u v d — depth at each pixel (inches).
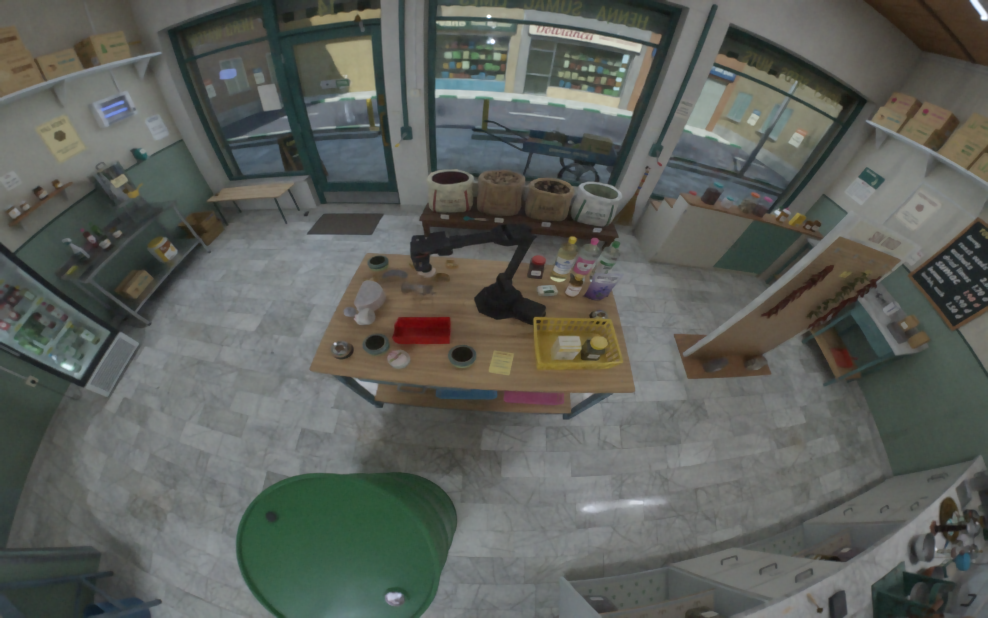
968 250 35.75
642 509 51.17
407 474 51.83
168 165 72.60
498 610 33.97
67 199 36.50
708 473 57.00
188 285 79.51
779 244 95.44
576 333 47.18
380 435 58.83
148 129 57.03
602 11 57.67
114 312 59.53
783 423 66.50
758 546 39.40
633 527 48.17
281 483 23.82
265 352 68.24
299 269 90.64
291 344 71.25
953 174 35.97
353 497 24.80
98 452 34.43
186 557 27.06
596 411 68.23
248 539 18.32
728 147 335.34
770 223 86.46
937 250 46.62
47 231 32.52
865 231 32.16
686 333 88.04
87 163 39.48
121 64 31.63
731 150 322.98
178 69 51.30
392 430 60.08
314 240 101.70
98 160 42.97
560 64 383.26
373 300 43.94
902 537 15.98
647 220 112.66
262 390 60.82
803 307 53.71
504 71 365.29
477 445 60.12
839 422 65.81
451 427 62.43
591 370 42.83
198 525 33.65
